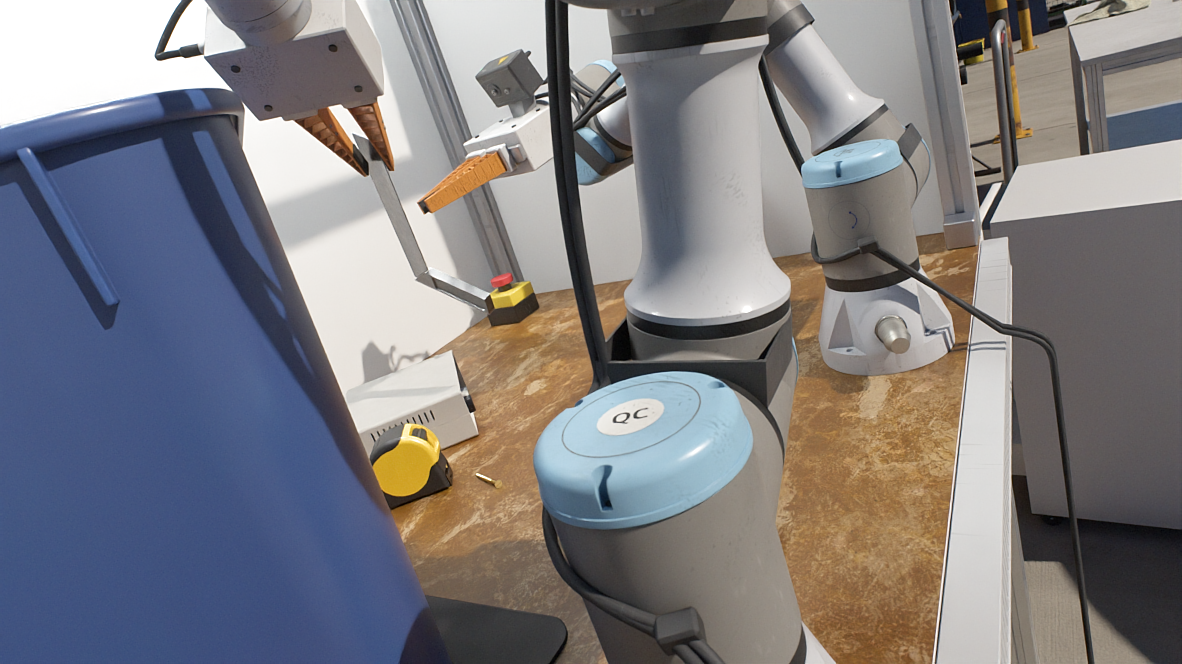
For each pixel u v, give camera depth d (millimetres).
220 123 320
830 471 557
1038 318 1312
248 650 328
